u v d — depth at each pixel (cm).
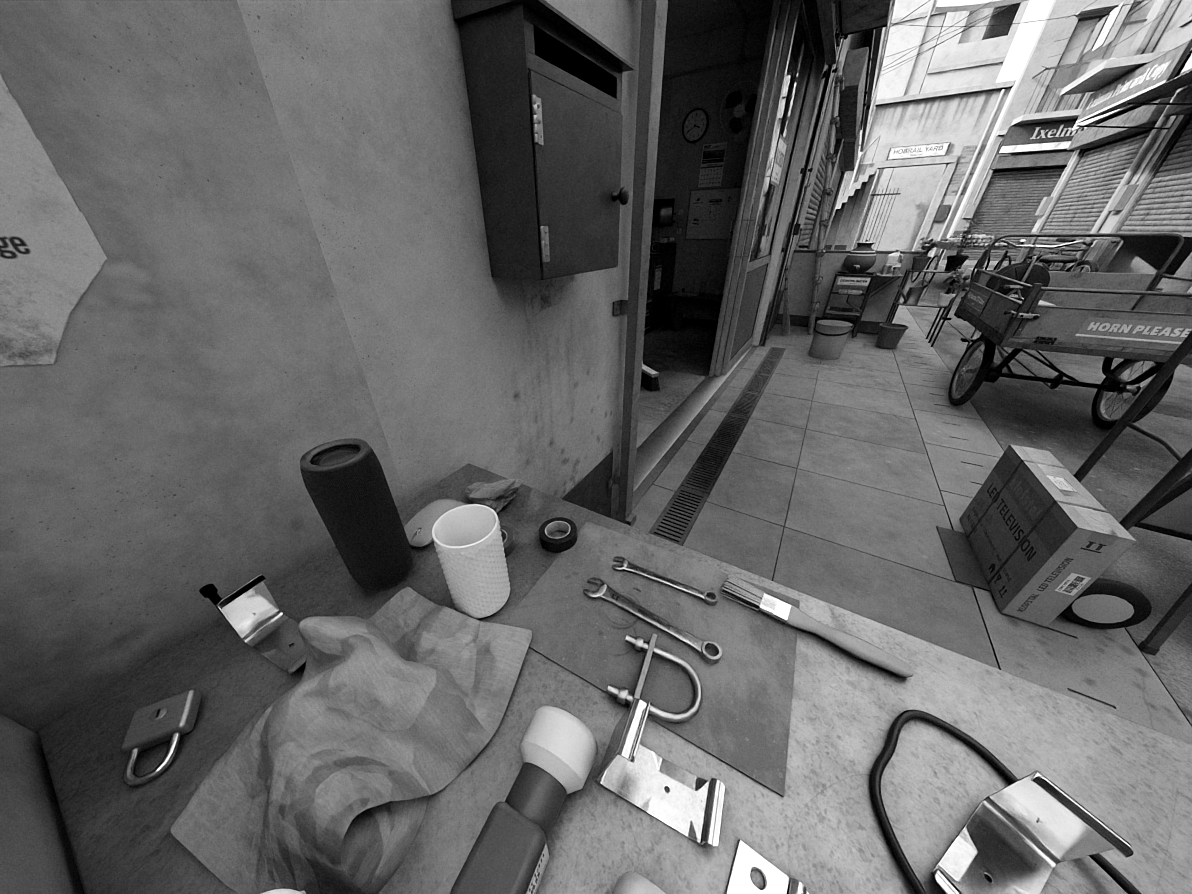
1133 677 110.7
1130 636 121.9
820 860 26.6
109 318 32.7
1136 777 30.4
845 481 197.5
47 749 33.0
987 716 34.3
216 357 39.2
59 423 31.9
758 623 42.4
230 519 44.0
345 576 49.2
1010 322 215.8
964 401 264.7
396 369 56.9
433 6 47.9
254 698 36.4
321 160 42.3
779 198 356.2
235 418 41.9
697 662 38.7
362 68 43.3
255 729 31.6
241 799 29.0
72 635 35.8
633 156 97.4
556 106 54.5
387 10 43.8
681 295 468.2
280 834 25.5
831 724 33.9
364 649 33.0
